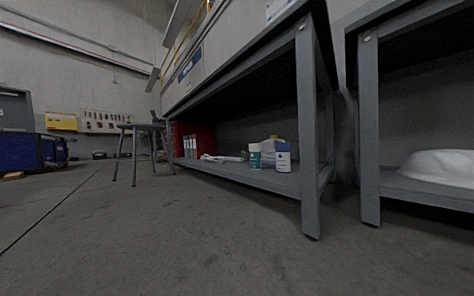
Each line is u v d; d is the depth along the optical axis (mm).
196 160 1100
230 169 657
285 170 526
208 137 1270
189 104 868
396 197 337
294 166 684
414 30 365
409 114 594
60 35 2730
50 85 2627
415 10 298
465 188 317
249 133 1352
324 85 623
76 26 2895
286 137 1048
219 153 1804
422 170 403
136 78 3708
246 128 1380
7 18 2304
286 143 520
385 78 596
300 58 324
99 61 3156
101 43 3160
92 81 3063
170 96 3379
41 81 2551
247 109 1147
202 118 1471
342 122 776
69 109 2802
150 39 3991
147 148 3882
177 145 1508
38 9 2539
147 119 3895
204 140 1232
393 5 304
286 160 524
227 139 1645
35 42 2508
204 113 1242
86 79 2993
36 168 1357
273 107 1042
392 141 636
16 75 2358
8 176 1129
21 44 2400
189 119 1504
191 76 2333
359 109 378
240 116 1338
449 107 520
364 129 372
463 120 501
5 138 1239
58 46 2698
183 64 2527
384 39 349
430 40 405
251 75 578
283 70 547
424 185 349
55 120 2660
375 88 351
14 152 1272
